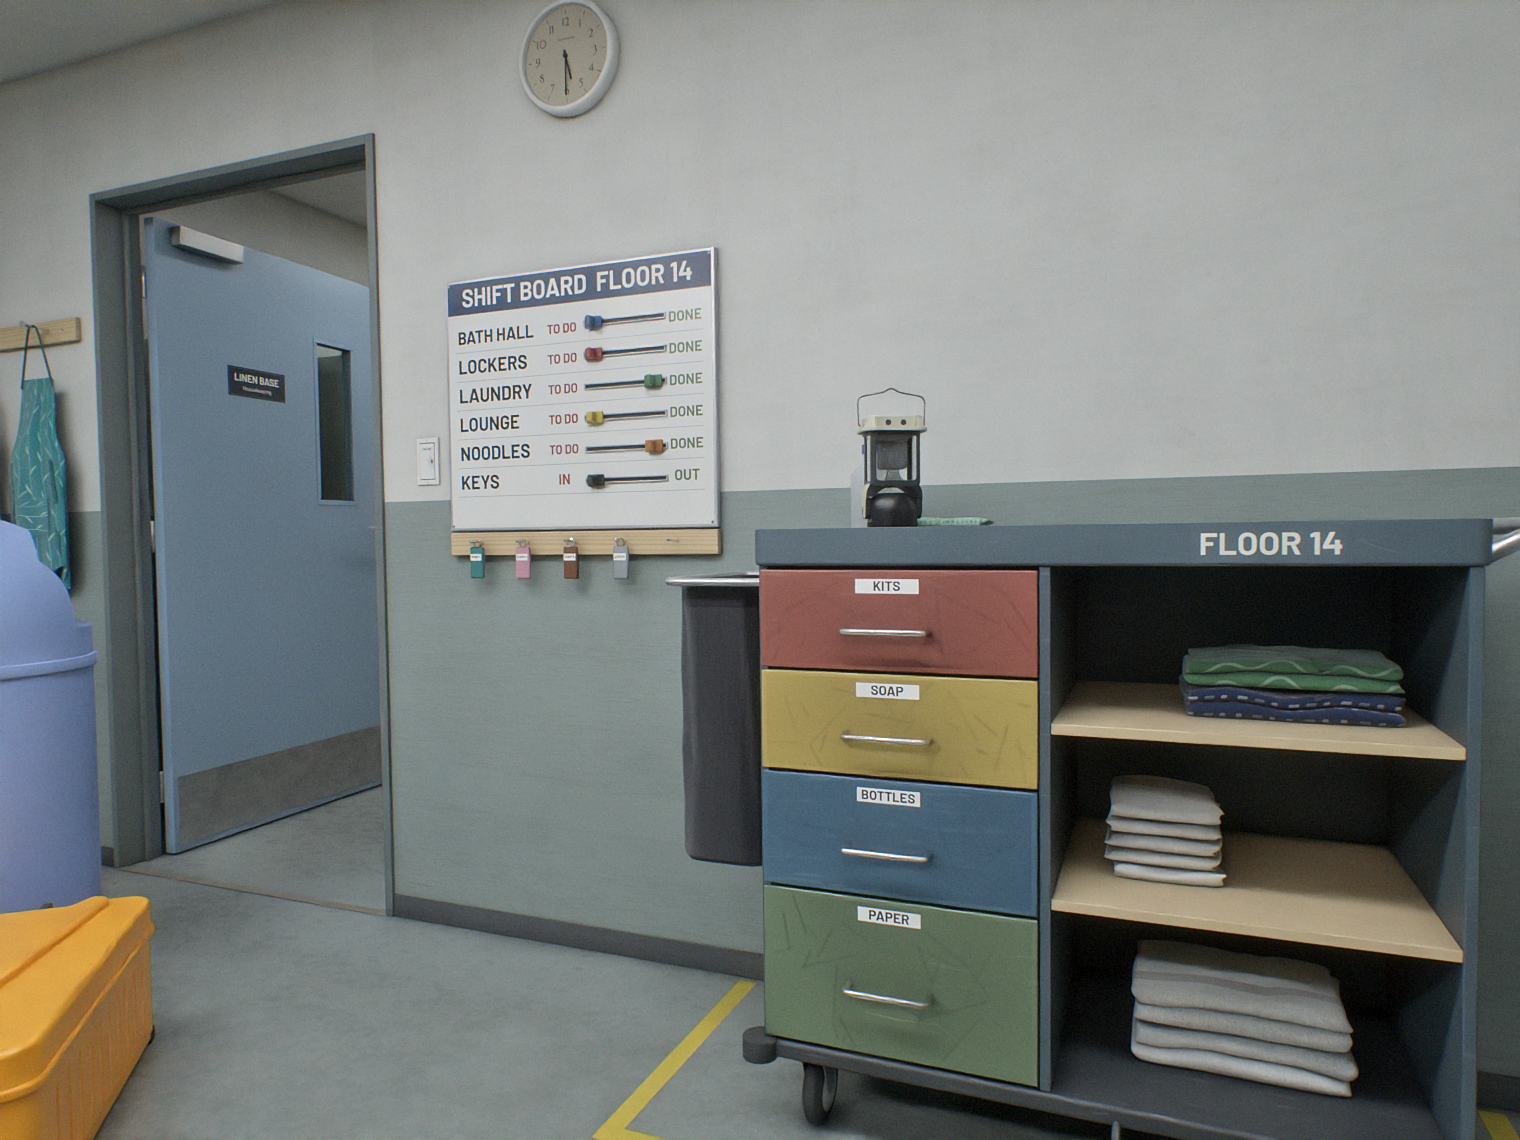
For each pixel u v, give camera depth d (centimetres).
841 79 205.5
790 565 156.8
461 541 245.2
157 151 283.6
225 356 330.0
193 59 276.6
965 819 147.6
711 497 218.5
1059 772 155.1
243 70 269.6
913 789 150.4
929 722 149.1
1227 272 179.3
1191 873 148.6
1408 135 167.9
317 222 427.1
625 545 227.4
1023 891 144.7
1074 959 182.9
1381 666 137.4
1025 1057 145.6
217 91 273.6
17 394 311.9
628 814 232.3
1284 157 175.1
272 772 348.5
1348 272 172.1
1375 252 170.4
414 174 248.7
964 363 198.1
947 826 148.6
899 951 152.3
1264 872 154.1
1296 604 170.7
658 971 225.5
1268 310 177.0
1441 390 167.6
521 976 223.7
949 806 148.4
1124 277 186.0
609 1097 174.9
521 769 243.5
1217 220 179.6
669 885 228.8
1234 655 148.8
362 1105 173.3
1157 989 151.9
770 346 213.9
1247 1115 138.6
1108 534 138.0
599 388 227.8
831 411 209.2
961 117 196.4
